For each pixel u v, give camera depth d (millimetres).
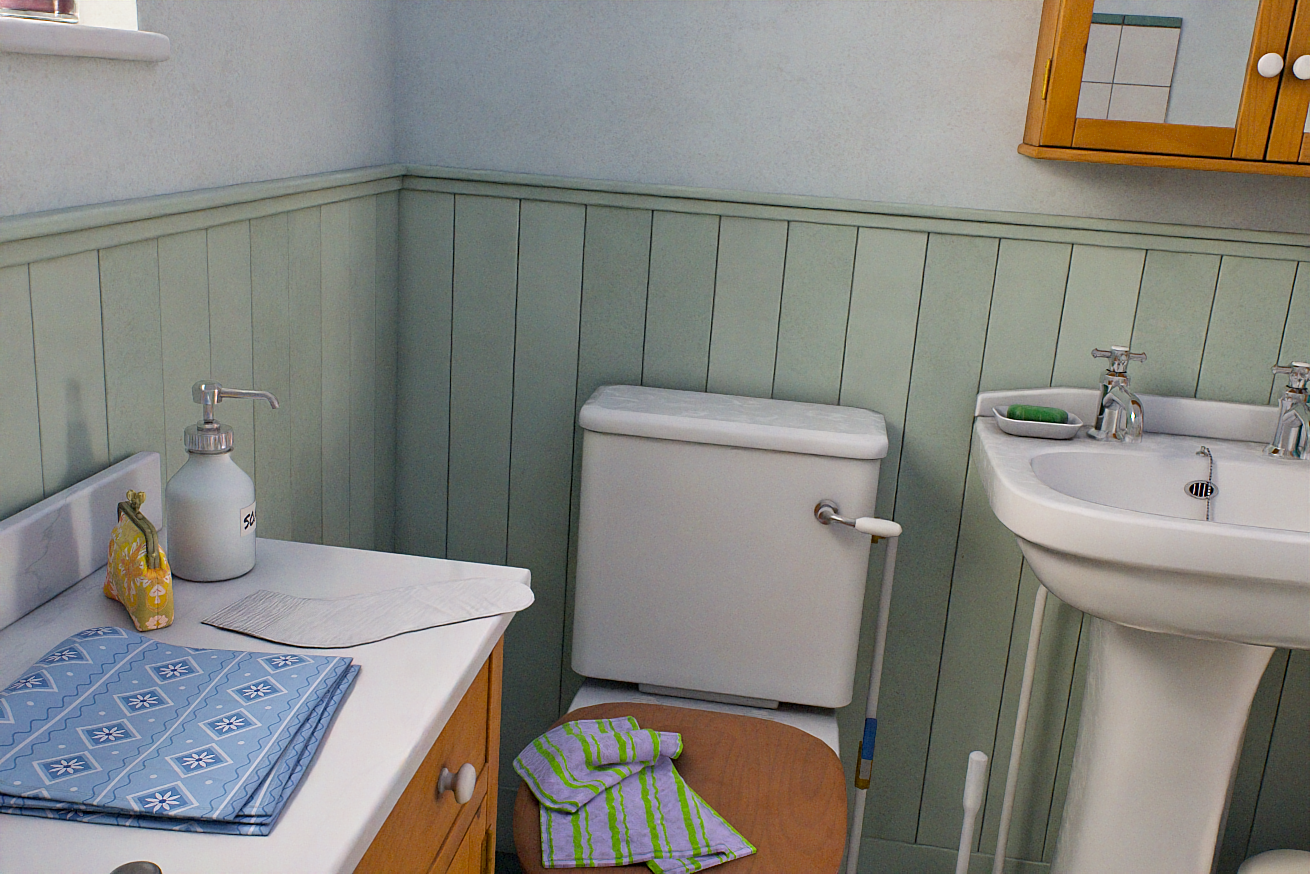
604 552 1706
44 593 997
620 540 1698
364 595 1051
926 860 1960
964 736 1902
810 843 1359
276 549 1145
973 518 1813
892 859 1968
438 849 1001
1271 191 1657
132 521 980
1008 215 1685
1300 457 1543
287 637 962
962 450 1790
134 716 827
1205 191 1668
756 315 1782
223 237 1292
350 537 1751
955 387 1768
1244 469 1597
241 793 742
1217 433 1705
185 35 1204
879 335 1764
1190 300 1693
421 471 1916
